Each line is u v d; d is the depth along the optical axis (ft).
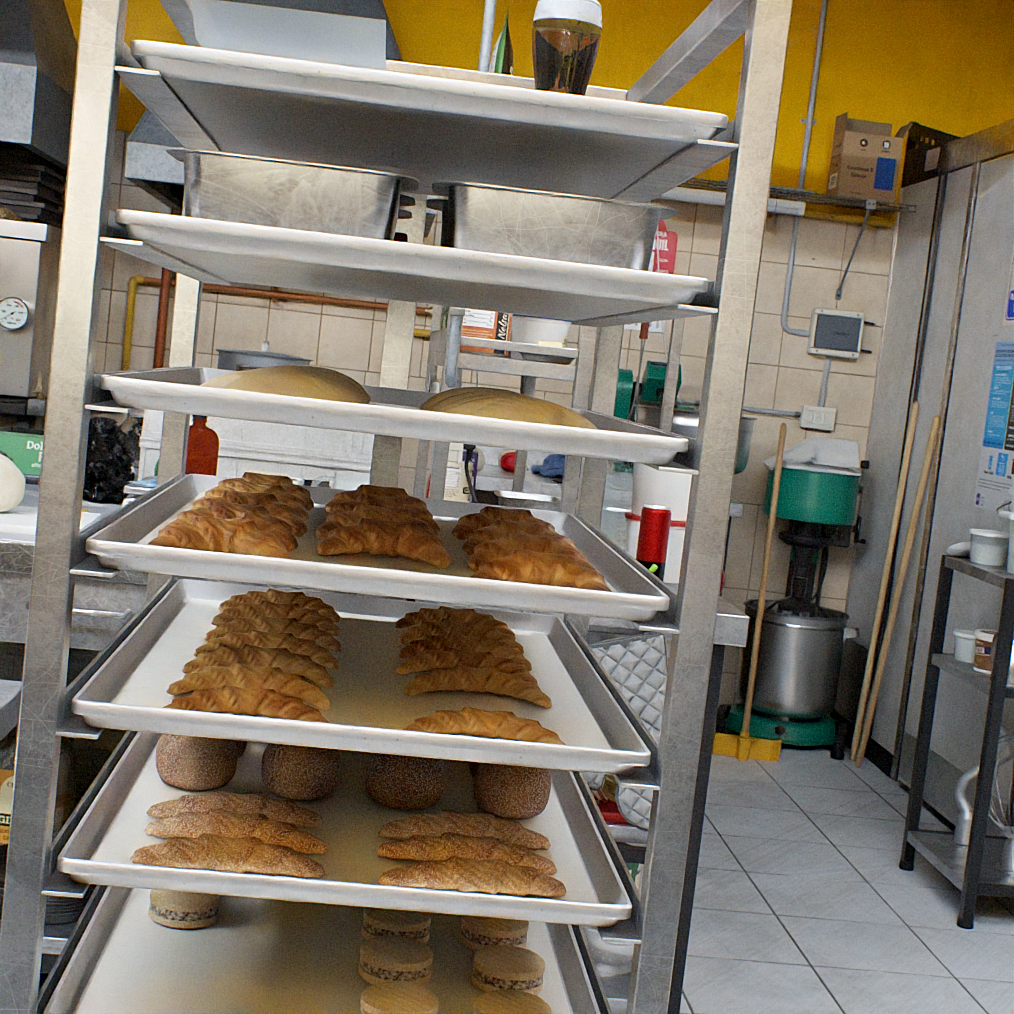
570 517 5.547
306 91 3.557
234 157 3.662
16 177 17.498
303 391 3.769
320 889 3.693
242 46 5.384
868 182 19.954
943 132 19.407
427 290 4.385
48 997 3.868
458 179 4.899
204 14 4.829
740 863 14.762
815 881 14.475
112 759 4.534
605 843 4.358
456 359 9.036
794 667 19.590
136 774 4.618
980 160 18.057
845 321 20.683
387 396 5.535
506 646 4.939
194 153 3.668
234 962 4.250
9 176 17.492
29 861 3.612
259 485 4.951
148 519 4.410
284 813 4.214
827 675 19.728
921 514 18.796
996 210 17.409
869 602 20.361
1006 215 17.109
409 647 4.855
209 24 4.971
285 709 3.839
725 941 12.632
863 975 12.221
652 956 3.739
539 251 3.747
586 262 3.755
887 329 20.791
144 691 4.028
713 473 3.642
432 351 11.419
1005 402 16.596
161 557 3.595
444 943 4.558
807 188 20.768
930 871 15.199
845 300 20.926
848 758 19.656
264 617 4.898
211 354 20.406
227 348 20.407
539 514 5.618
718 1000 11.394
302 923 4.590
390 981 4.033
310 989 4.128
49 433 3.526
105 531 3.777
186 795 4.227
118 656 4.189
